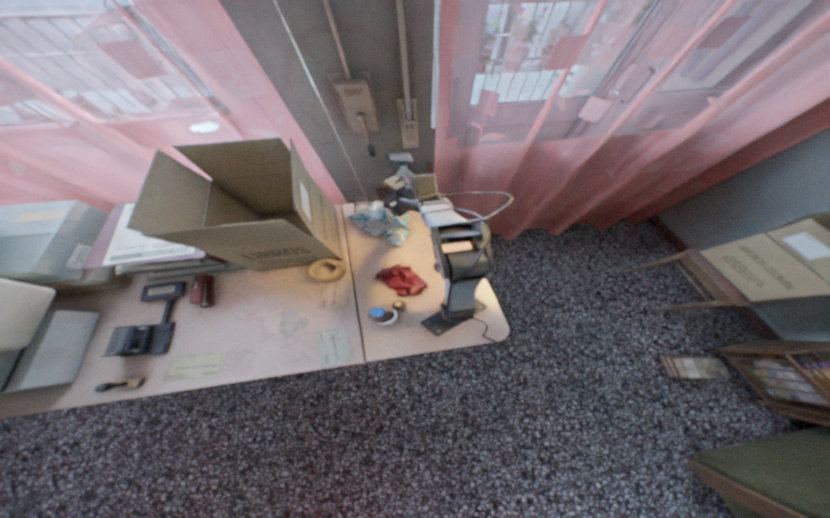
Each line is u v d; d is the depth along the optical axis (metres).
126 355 0.630
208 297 0.724
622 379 1.265
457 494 1.031
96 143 0.646
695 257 1.162
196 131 0.648
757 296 1.006
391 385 1.239
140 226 0.471
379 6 0.532
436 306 0.724
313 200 0.682
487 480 1.055
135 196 0.784
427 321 0.700
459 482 1.051
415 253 0.819
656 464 1.089
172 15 0.399
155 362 0.636
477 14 0.583
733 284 1.070
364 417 1.168
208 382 0.613
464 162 0.927
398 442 1.120
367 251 0.820
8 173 0.681
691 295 1.512
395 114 0.796
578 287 1.532
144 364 0.633
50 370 0.578
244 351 0.652
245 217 0.793
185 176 0.611
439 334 0.672
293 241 0.603
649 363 1.306
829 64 0.705
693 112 1.017
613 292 1.517
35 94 0.527
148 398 1.199
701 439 1.137
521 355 1.320
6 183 0.687
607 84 0.819
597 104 0.701
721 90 0.916
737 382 1.263
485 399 1.212
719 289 1.090
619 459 1.096
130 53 0.482
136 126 0.558
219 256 0.622
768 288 0.967
